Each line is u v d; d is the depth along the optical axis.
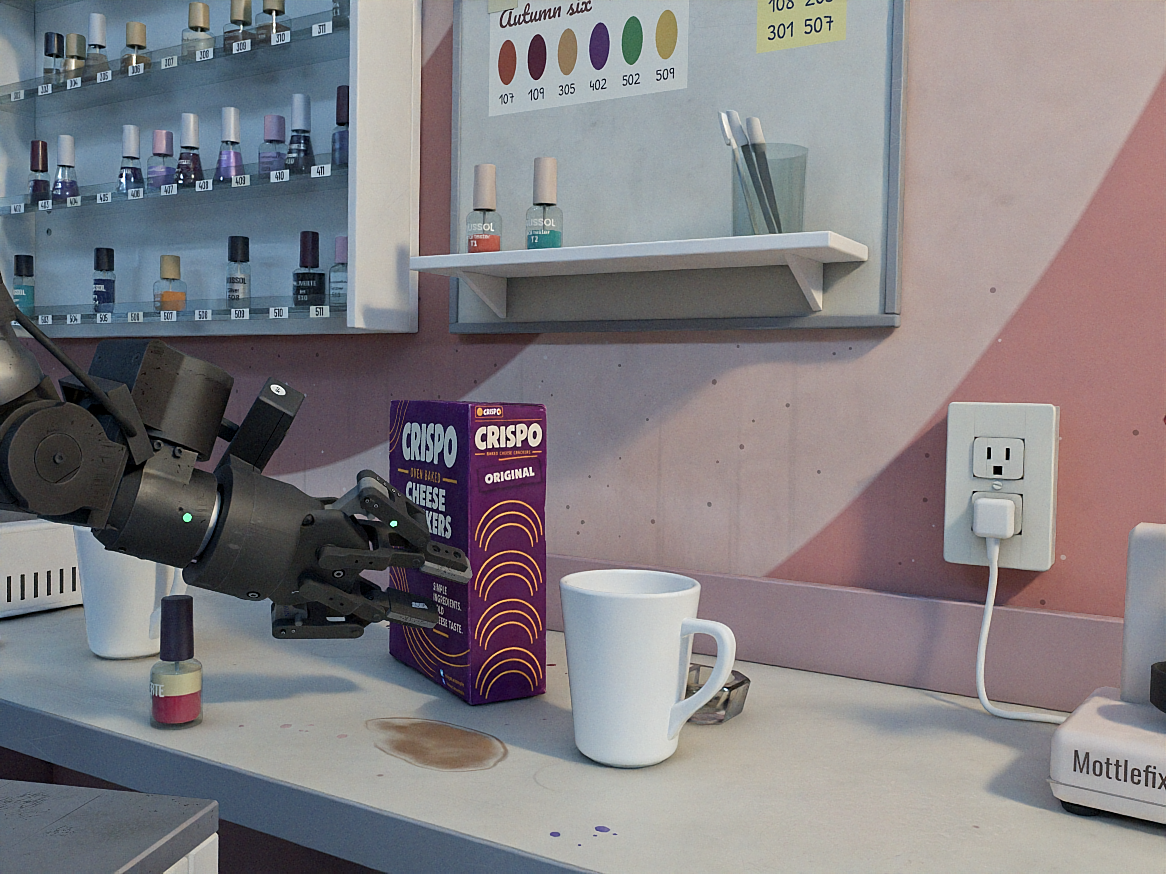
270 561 0.635
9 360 0.537
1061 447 0.789
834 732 0.716
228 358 1.255
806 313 0.874
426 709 0.751
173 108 1.271
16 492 0.534
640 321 0.950
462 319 1.057
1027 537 0.770
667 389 0.957
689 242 0.827
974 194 0.817
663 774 0.632
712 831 0.552
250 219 1.207
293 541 0.641
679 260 0.864
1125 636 0.641
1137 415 0.763
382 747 0.671
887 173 0.837
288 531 0.640
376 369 1.135
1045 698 0.776
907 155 0.842
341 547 0.674
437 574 0.709
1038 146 0.793
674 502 0.955
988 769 0.650
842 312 0.858
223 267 1.232
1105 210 0.770
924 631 0.820
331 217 1.143
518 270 0.960
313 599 0.683
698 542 0.944
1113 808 0.567
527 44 1.009
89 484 0.564
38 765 1.312
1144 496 0.761
